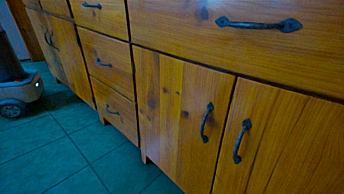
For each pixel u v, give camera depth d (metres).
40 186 0.815
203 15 0.368
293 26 0.273
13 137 1.080
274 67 0.308
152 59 0.538
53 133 1.110
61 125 1.177
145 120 0.709
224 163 0.470
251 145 0.393
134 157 0.947
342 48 0.249
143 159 0.906
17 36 2.110
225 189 0.503
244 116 0.379
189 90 0.469
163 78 0.531
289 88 0.313
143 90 0.640
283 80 0.306
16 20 2.002
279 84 0.328
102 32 0.707
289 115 0.319
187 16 0.396
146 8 0.482
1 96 1.190
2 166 0.908
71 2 0.805
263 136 0.366
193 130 0.514
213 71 0.394
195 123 0.497
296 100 0.304
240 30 0.326
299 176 0.346
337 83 0.264
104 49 0.747
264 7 0.291
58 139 1.066
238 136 0.380
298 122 0.313
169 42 0.462
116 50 0.678
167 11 0.433
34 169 0.890
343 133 0.280
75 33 0.907
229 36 0.343
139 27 0.531
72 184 0.819
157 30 0.479
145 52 0.552
